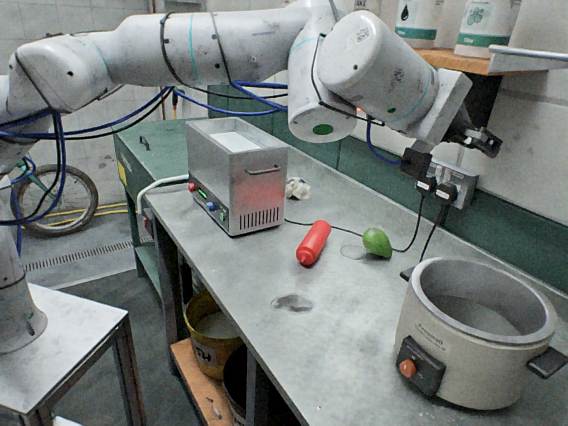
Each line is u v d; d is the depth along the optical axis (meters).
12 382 0.830
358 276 0.988
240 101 1.901
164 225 1.180
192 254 1.029
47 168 2.485
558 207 0.809
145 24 0.578
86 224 2.867
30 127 0.602
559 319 0.838
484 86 0.825
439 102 0.528
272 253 1.056
